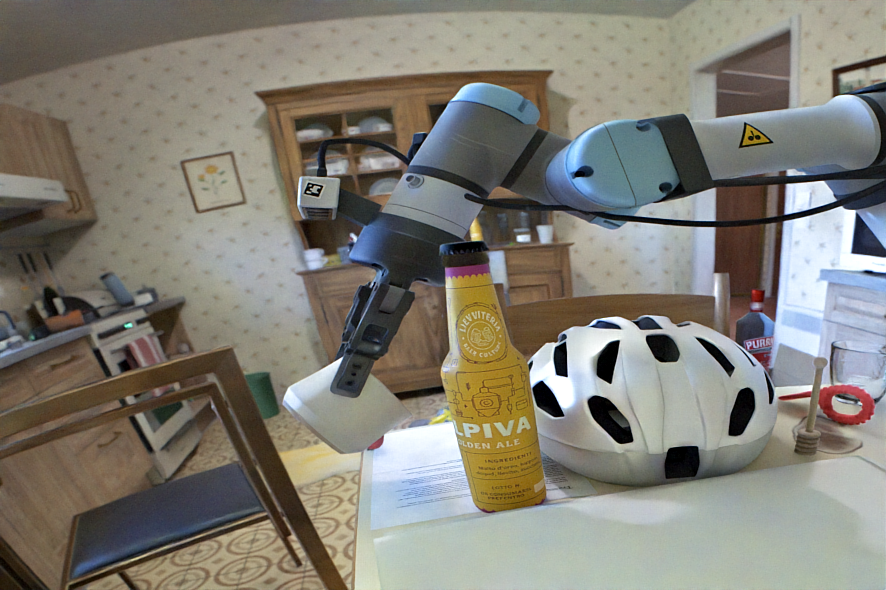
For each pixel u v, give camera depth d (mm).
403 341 2656
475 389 336
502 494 401
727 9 1505
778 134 255
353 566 375
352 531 1751
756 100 3529
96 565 918
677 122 230
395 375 2783
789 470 433
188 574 1591
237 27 1417
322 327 2472
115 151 1726
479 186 327
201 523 1014
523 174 326
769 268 5923
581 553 344
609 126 229
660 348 427
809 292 2083
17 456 1235
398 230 325
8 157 1283
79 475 1533
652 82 2150
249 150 1962
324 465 2161
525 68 1974
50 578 1314
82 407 645
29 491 1277
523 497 408
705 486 412
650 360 387
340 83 1652
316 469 2135
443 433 571
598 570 329
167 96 1607
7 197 1181
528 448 383
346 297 2394
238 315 2613
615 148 239
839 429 551
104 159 1736
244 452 859
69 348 1499
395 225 323
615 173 251
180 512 1049
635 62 2042
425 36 1728
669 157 247
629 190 260
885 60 1109
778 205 5339
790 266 2115
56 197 1445
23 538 1228
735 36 1581
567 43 1899
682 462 450
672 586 314
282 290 2590
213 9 1200
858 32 1126
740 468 449
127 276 2235
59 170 1562
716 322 852
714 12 1577
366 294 360
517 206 332
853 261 1312
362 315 369
